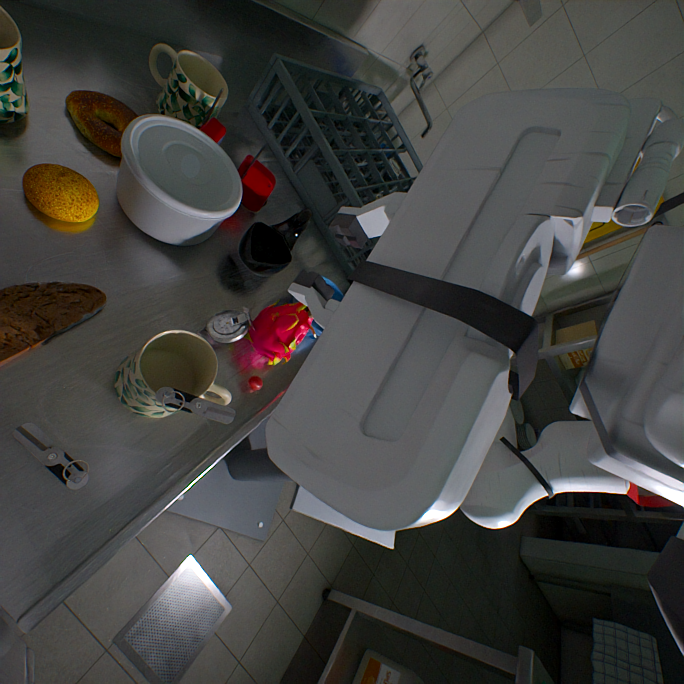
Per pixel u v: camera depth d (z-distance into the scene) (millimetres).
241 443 1324
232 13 632
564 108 126
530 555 2597
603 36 1180
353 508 92
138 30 564
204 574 1102
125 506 355
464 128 148
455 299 99
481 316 92
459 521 2221
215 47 679
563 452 493
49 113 427
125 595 952
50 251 380
